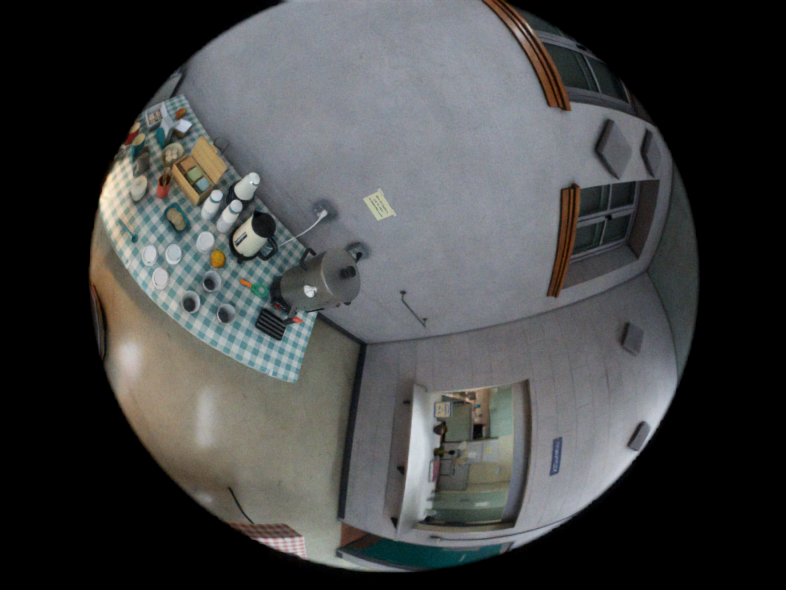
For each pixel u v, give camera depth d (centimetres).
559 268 106.4
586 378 90.4
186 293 37.6
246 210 73.3
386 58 34.8
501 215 86.6
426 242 106.8
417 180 78.9
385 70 39.6
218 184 57.1
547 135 47.8
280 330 79.3
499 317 166.4
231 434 65.0
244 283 67.0
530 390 118.6
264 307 75.0
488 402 465.8
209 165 42.8
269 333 73.3
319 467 110.4
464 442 290.5
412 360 199.0
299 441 112.7
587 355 102.3
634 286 90.7
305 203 91.2
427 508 87.1
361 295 153.8
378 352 226.3
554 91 27.2
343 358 208.6
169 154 24.2
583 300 134.1
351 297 70.8
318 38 21.8
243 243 61.8
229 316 55.9
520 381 137.2
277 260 88.1
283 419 112.5
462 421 423.1
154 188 23.1
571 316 134.8
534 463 66.8
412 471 100.1
